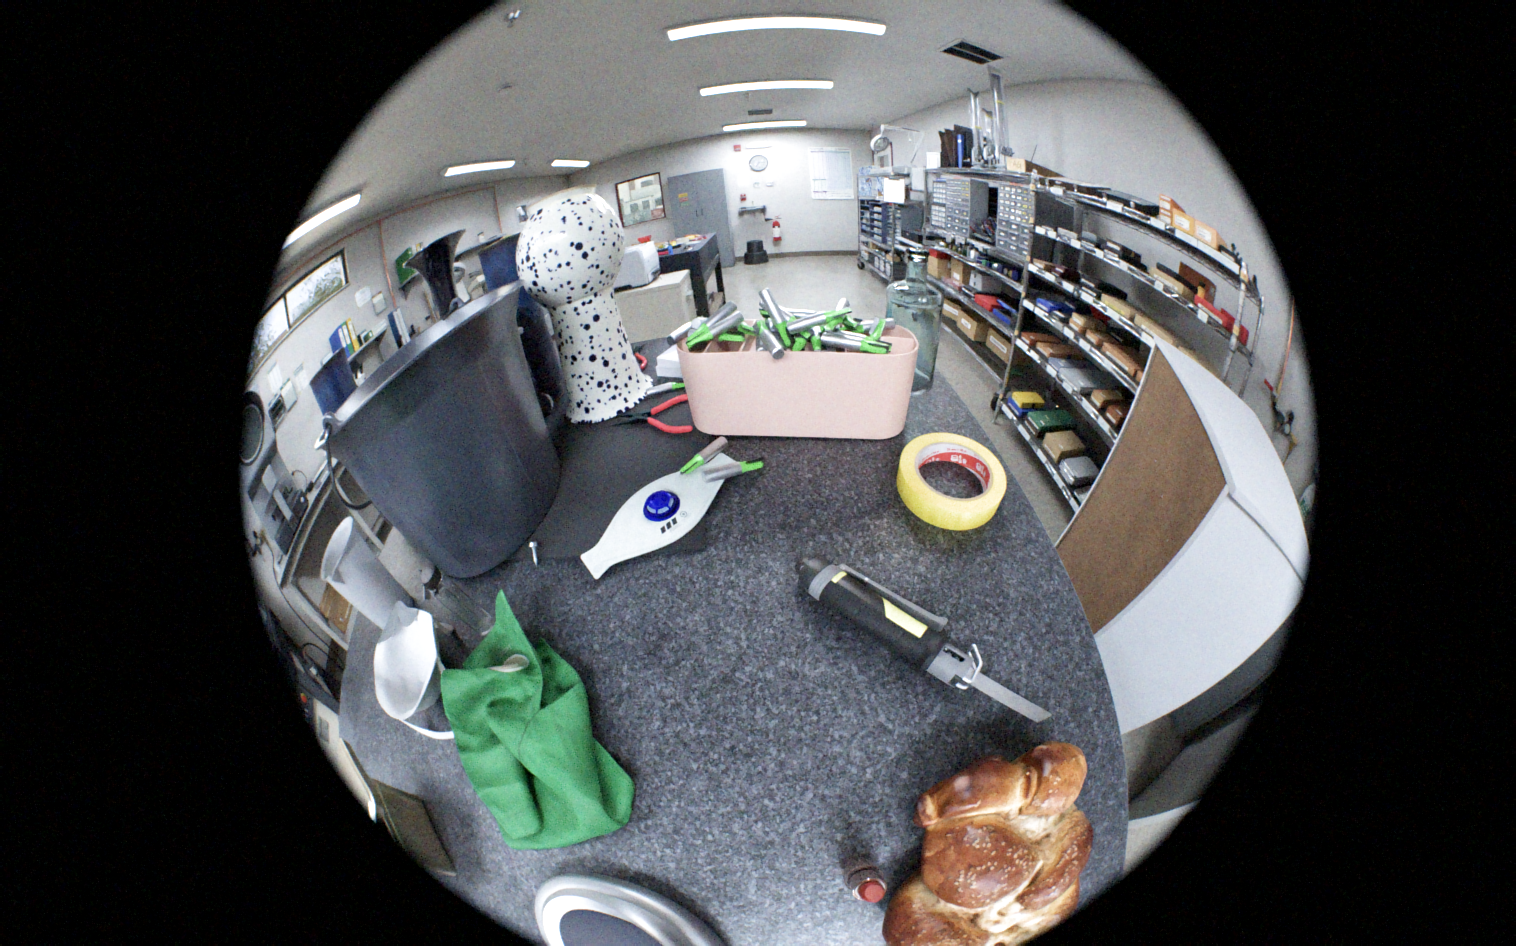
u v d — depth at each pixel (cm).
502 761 13.4
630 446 42.1
